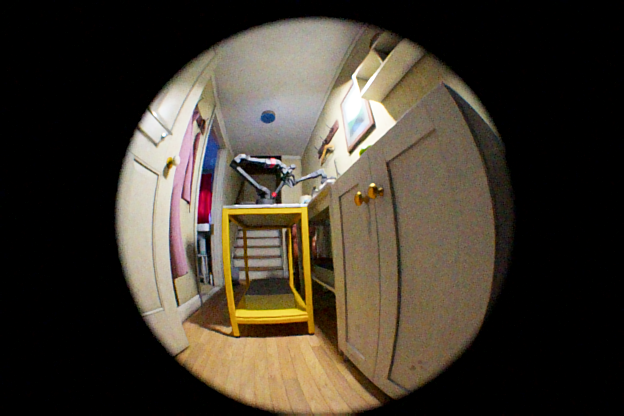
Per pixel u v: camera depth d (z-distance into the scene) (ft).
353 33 2.933
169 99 1.654
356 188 1.866
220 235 7.842
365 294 1.670
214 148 9.073
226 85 4.776
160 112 1.555
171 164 2.223
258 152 10.419
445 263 0.803
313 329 3.176
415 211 1.062
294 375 1.771
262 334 3.131
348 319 2.025
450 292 0.732
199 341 2.260
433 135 0.837
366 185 1.614
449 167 0.740
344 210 2.182
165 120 1.786
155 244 1.830
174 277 2.706
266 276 9.899
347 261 2.106
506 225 0.544
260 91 5.563
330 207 2.729
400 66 1.944
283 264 10.293
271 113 6.840
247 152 10.229
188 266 4.050
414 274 1.048
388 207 1.308
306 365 2.055
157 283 1.708
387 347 1.163
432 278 0.888
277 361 2.141
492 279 0.447
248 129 7.966
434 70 1.458
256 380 1.531
